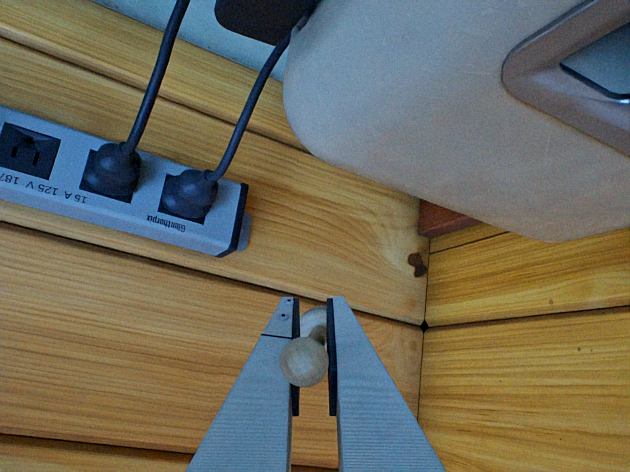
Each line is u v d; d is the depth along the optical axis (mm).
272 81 495
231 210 408
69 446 359
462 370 457
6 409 345
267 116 484
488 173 197
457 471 433
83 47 420
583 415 354
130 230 393
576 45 128
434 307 509
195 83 458
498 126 168
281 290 459
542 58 134
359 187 515
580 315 377
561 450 361
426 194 223
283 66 475
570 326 379
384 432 133
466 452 430
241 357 424
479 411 429
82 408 365
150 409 385
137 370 387
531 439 382
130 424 377
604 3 116
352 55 167
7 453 340
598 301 368
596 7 117
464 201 223
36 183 349
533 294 414
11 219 373
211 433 133
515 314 429
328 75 179
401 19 148
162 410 389
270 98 490
